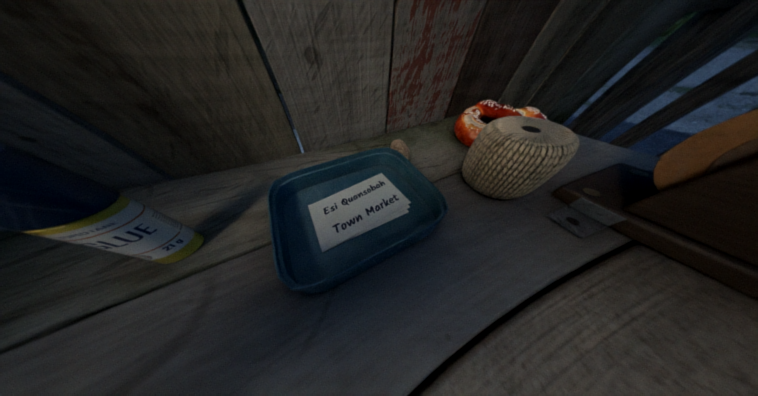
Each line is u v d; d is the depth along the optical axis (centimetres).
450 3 23.7
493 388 11.6
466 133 27.4
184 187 22.0
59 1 14.9
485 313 13.8
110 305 14.8
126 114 18.7
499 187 19.2
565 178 24.1
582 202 19.7
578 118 67.9
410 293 14.4
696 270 17.0
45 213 10.9
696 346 14.0
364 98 26.5
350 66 22.9
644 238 17.9
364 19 20.6
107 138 19.7
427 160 26.5
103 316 14.2
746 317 15.3
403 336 12.7
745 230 15.4
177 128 20.4
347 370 11.7
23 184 10.3
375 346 12.4
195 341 12.9
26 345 13.7
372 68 24.2
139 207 13.4
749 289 15.9
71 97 17.4
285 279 12.8
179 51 17.2
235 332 13.0
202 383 11.8
